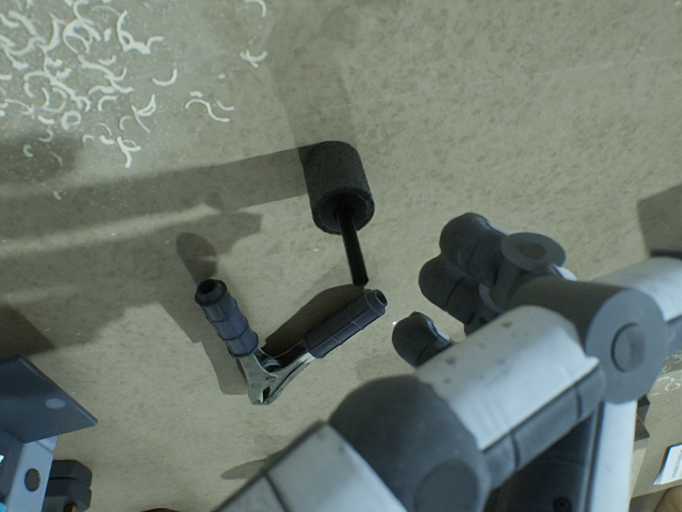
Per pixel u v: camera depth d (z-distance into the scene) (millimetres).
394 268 295
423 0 196
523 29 210
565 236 299
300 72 208
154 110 210
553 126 245
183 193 239
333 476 88
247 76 206
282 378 328
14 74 192
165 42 192
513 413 98
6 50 185
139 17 185
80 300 275
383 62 211
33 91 197
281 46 200
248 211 252
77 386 324
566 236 299
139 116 210
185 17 188
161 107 209
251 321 307
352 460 89
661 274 120
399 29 202
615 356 107
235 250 267
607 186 277
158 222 248
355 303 293
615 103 241
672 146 265
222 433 389
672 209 297
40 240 244
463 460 91
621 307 107
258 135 224
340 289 300
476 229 180
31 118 204
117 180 229
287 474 91
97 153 219
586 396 103
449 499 90
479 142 245
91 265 259
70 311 279
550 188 271
